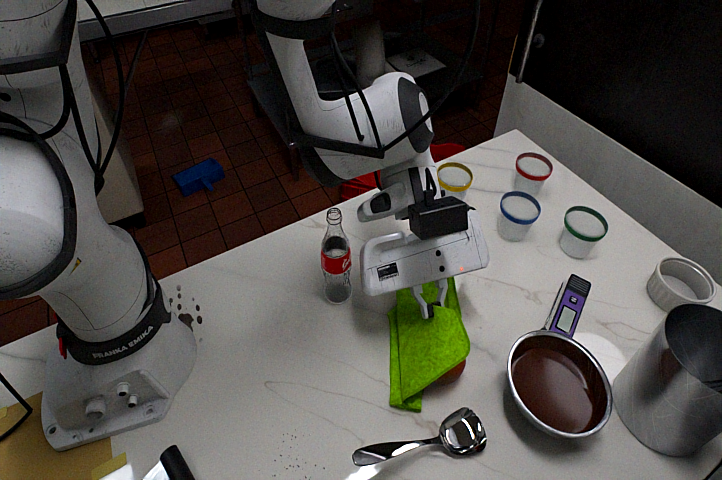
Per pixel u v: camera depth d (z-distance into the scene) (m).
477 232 0.621
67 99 0.355
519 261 0.782
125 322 0.515
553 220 0.851
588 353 0.592
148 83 3.087
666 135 0.875
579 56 0.989
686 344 0.582
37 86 0.364
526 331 0.686
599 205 0.879
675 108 0.844
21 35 0.307
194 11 1.683
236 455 0.565
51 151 0.363
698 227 0.878
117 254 0.465
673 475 0.547
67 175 0.371
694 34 0.776
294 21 0.400
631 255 0.790
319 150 0.532
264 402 0.612
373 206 0.585
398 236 0.591
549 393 0.584
